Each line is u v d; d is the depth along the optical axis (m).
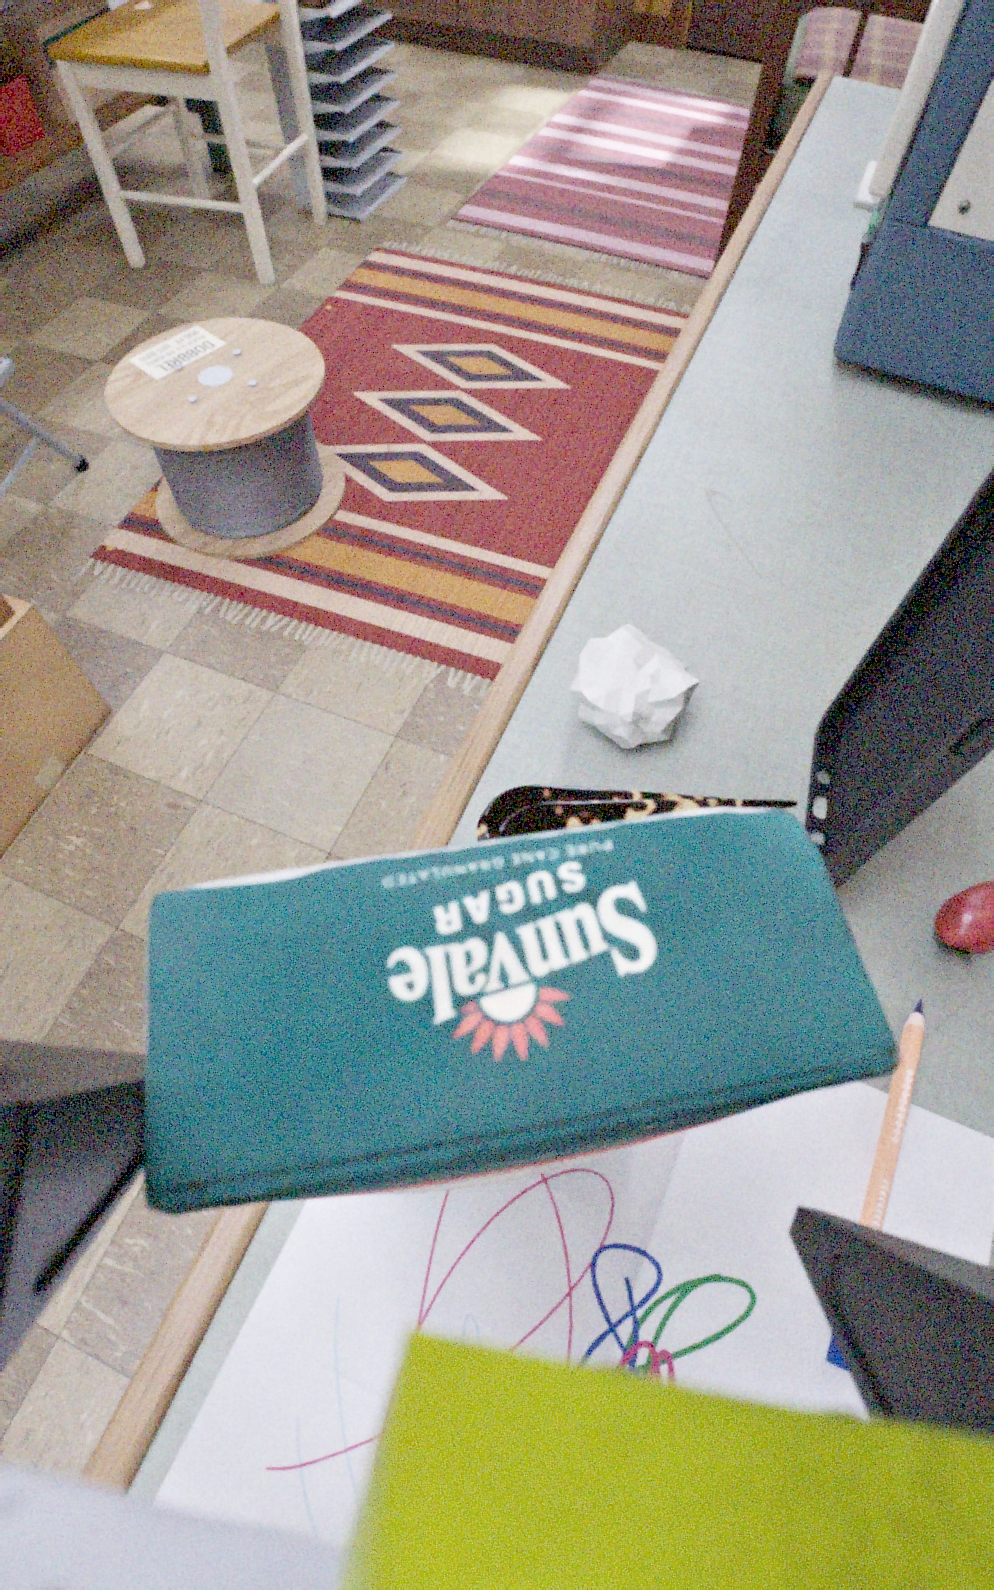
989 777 0.313
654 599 0.354
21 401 1.612
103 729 1.209
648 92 2.514
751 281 0.496
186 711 1.229
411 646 1.295
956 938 0.260
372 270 1.882
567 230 2.006
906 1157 0.242
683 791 0.305
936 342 0.407
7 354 1.697
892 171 0.357
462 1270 0.224
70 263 1.895
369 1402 0.207
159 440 1.166
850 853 0.248
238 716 1.226
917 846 0.296
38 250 1.927
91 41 1.497
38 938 1.043
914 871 0.291
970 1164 0.241
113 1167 0.084
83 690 1.144
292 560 1.385
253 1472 0.199
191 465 1.250
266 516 1.365
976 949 0.260
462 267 1.898
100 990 1.012
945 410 0.434
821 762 0.309
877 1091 0.251
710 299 0.482
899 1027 0.262
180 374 1.249
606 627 0.345
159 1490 0.197
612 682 0.298
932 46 0.314
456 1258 0.226
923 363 0.419
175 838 1.121
